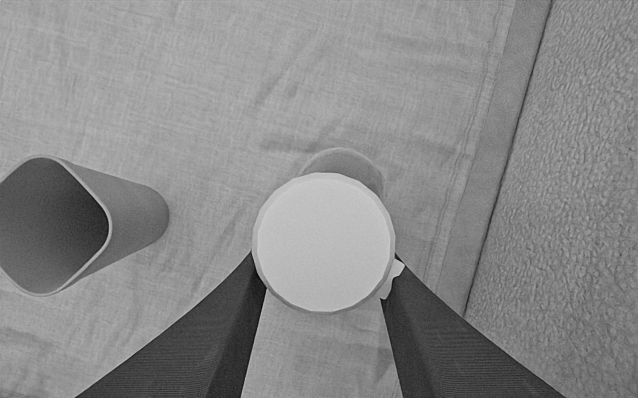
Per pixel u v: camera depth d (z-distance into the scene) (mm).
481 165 277
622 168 171
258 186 276
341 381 278
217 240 276
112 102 274
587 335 165
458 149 276
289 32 274
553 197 215
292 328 277
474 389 61
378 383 279
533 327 202
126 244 205
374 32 274
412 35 274
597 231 176
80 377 278
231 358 74
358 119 275
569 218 197
